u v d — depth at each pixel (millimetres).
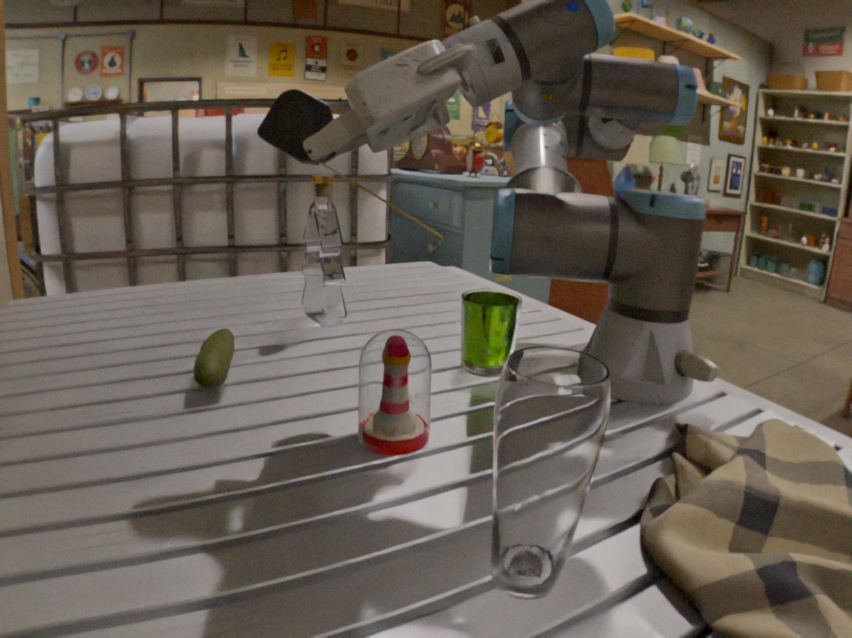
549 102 479
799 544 280
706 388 550
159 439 409
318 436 434
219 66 6803
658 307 500
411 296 869
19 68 5465
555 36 384
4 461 346
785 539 283
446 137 2281
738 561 253
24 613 219
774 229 5077
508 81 400
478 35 383
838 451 429
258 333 667
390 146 505
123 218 1449
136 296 801
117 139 1388
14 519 286
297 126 403
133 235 1474
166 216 1486
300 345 631
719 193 4808
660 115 471
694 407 520
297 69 7341
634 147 3622
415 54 319
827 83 4033
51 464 352
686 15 3966
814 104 4404
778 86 4489
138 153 1408
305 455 405
